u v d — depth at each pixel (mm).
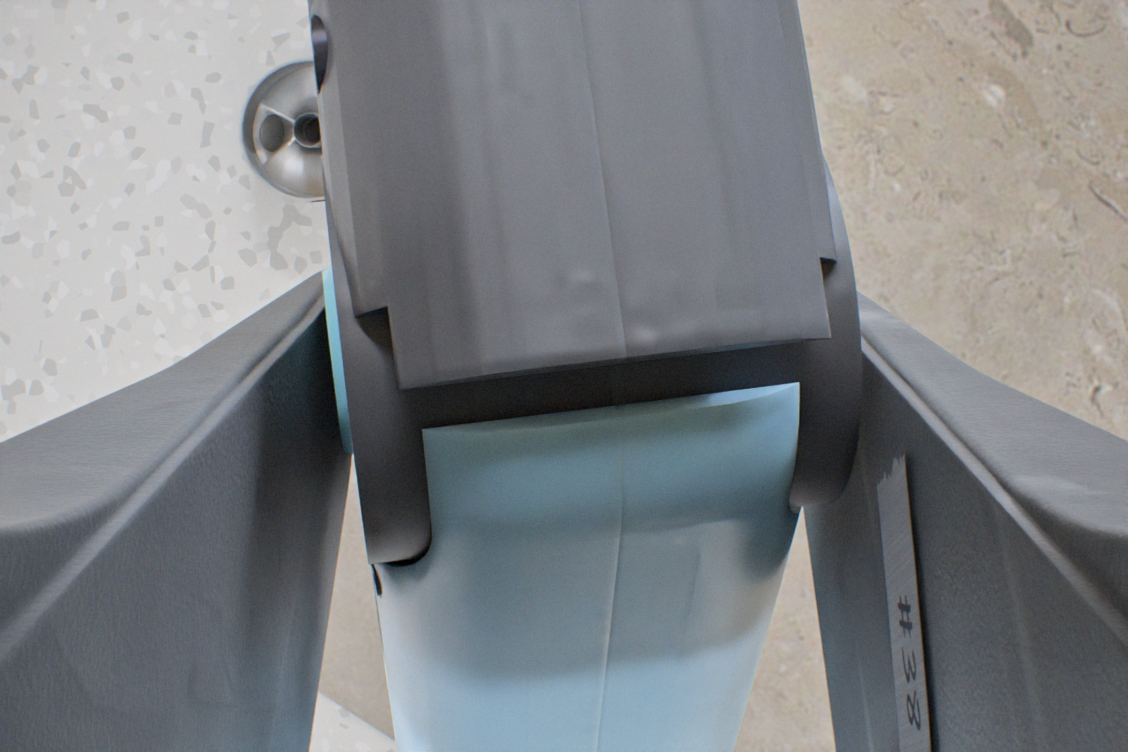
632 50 106
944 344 283
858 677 123
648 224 104
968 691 91
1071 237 282
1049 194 282
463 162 104
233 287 278
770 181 107
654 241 104
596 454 110
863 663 121
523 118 104
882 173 280
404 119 105
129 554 81
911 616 103
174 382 105
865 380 117
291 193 267
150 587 85
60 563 74
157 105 275
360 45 107
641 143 105
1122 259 283
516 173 104
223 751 103
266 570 114
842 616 129
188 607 93
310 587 130
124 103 275
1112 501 81
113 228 276
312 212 277
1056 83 280
